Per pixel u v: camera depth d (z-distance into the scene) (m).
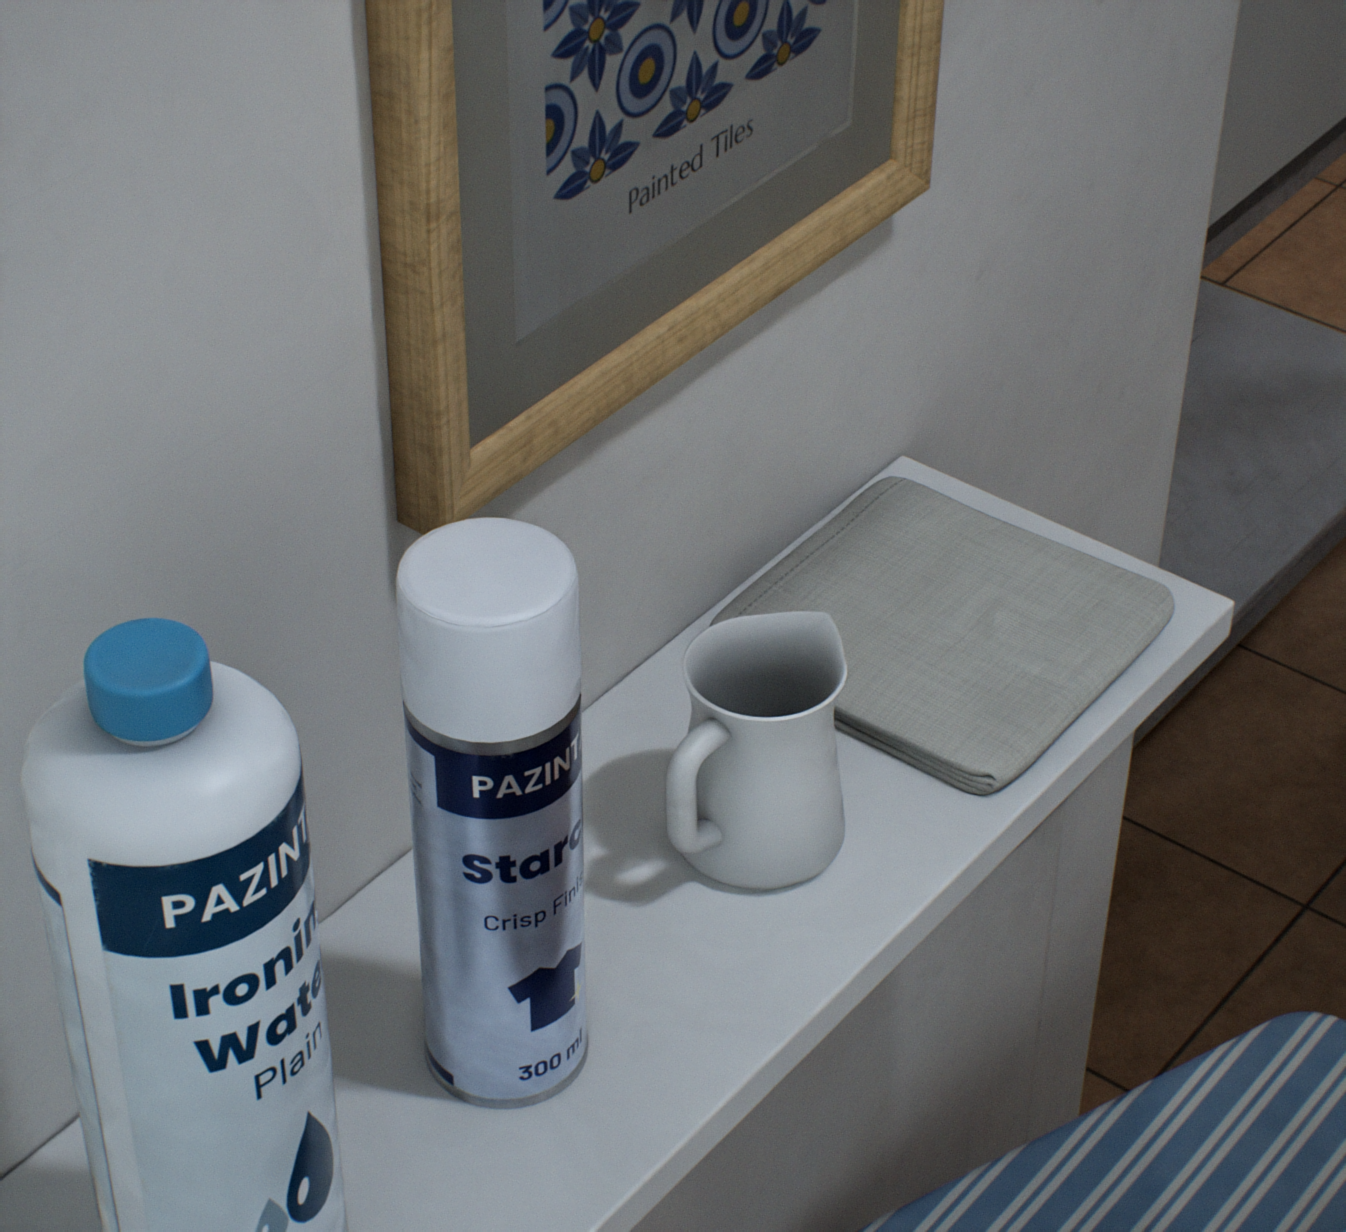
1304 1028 1.659
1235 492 3.142
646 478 1.123
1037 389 1.382
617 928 1.058
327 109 0.881
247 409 0.909
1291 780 3.125
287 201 0.884
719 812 1.054
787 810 1.050
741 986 1.036
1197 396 3.284
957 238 1.252
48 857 0.782
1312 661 3.281
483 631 0.858
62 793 0.769
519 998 0.958
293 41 0.857
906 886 1.076
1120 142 1.345
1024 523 1.250
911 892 1.073
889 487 1.247
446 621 0.859
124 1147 0.846
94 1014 0.812
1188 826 3.068
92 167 0.810
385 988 1.034
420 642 0.871
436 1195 0.961
